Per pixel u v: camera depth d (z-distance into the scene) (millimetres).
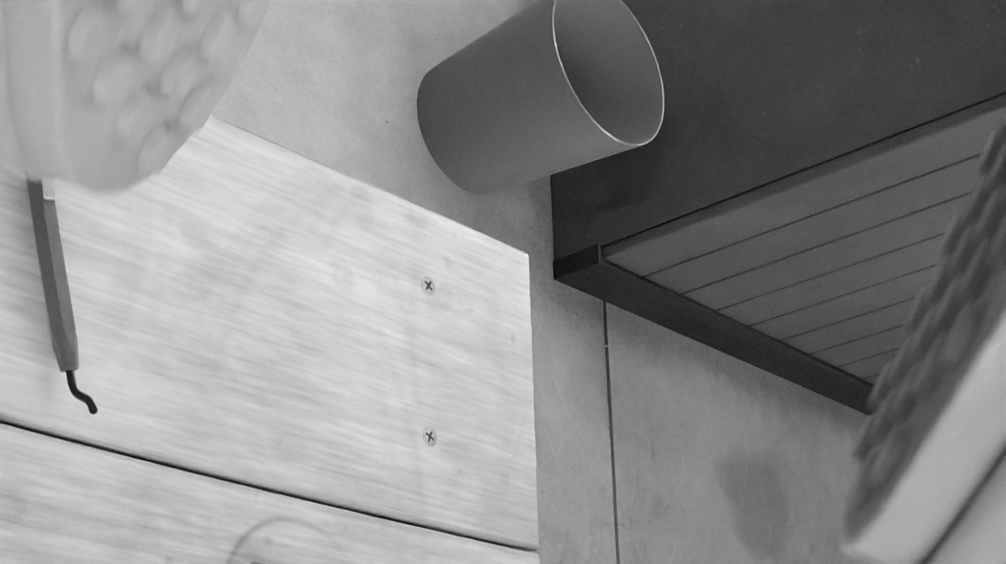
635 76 2104
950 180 1950
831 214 2041
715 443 2424
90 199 535
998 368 56
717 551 2340
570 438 2135
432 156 2079
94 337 519
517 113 1962
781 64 2029
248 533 546
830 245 2138
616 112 2115
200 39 82
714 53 2119
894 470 64
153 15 75
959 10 1847
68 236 523
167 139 82
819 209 2025
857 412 2849
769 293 2302
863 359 2597
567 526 2072
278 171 614
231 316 572
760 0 2086
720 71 2102
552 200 2264
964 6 1843
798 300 2330
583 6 2071
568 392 2162
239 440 557
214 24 83
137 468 517
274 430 571
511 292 709
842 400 2784
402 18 2119
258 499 555
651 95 2083
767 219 2052
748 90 2057
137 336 534
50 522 483
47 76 69
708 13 2149
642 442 2267
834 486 2695
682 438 2354
